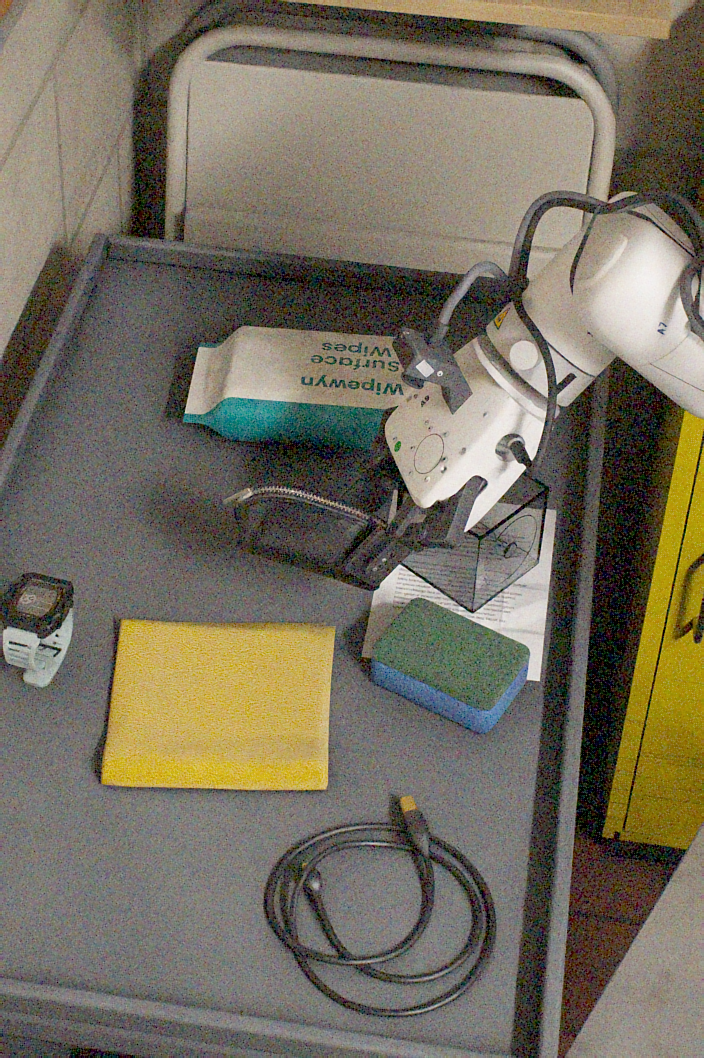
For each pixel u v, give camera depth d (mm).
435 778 1291
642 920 2271
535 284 1264
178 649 1363
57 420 1557
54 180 1775
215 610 1402
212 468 1519
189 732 1307
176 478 1509
